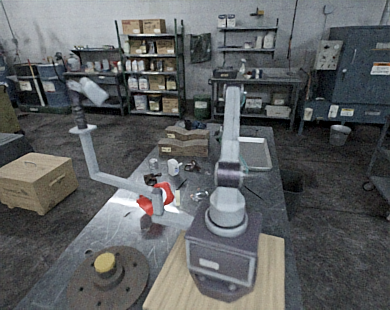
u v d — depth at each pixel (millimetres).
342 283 1621
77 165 3144
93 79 4671
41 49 5288
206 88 4851
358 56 3198
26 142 2645
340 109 3602
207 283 692
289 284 743
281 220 997
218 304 681
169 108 4817
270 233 933
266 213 1037
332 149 3463
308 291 1574
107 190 2629
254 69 4043
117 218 1022
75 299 689
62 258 842
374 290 1574
